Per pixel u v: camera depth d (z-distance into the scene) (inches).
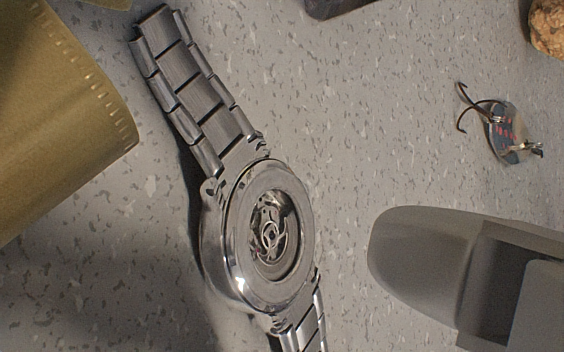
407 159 12.05
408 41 12.20
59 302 6.90
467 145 13.83
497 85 15.00
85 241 7.14
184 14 8.26
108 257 7.35
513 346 5.98
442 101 13.09
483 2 14.59
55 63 5.12
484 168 14.39
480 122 14.31
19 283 6.58
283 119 9.57
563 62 18.20
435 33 12.95
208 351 8.39
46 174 5.12
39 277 6.74
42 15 5.16
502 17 15.31
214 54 8.61
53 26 5.17
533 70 16.60
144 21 7.66
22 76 5.05
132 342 7.55
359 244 10.88
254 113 9.13
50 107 5.07
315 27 10.18
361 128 11.01
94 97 5.18
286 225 8.92
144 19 7.67
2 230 5.11
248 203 8.28
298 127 9.82
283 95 9.59
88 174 5.40
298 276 8.95
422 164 12.44
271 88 9.40
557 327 5.47
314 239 9.22
